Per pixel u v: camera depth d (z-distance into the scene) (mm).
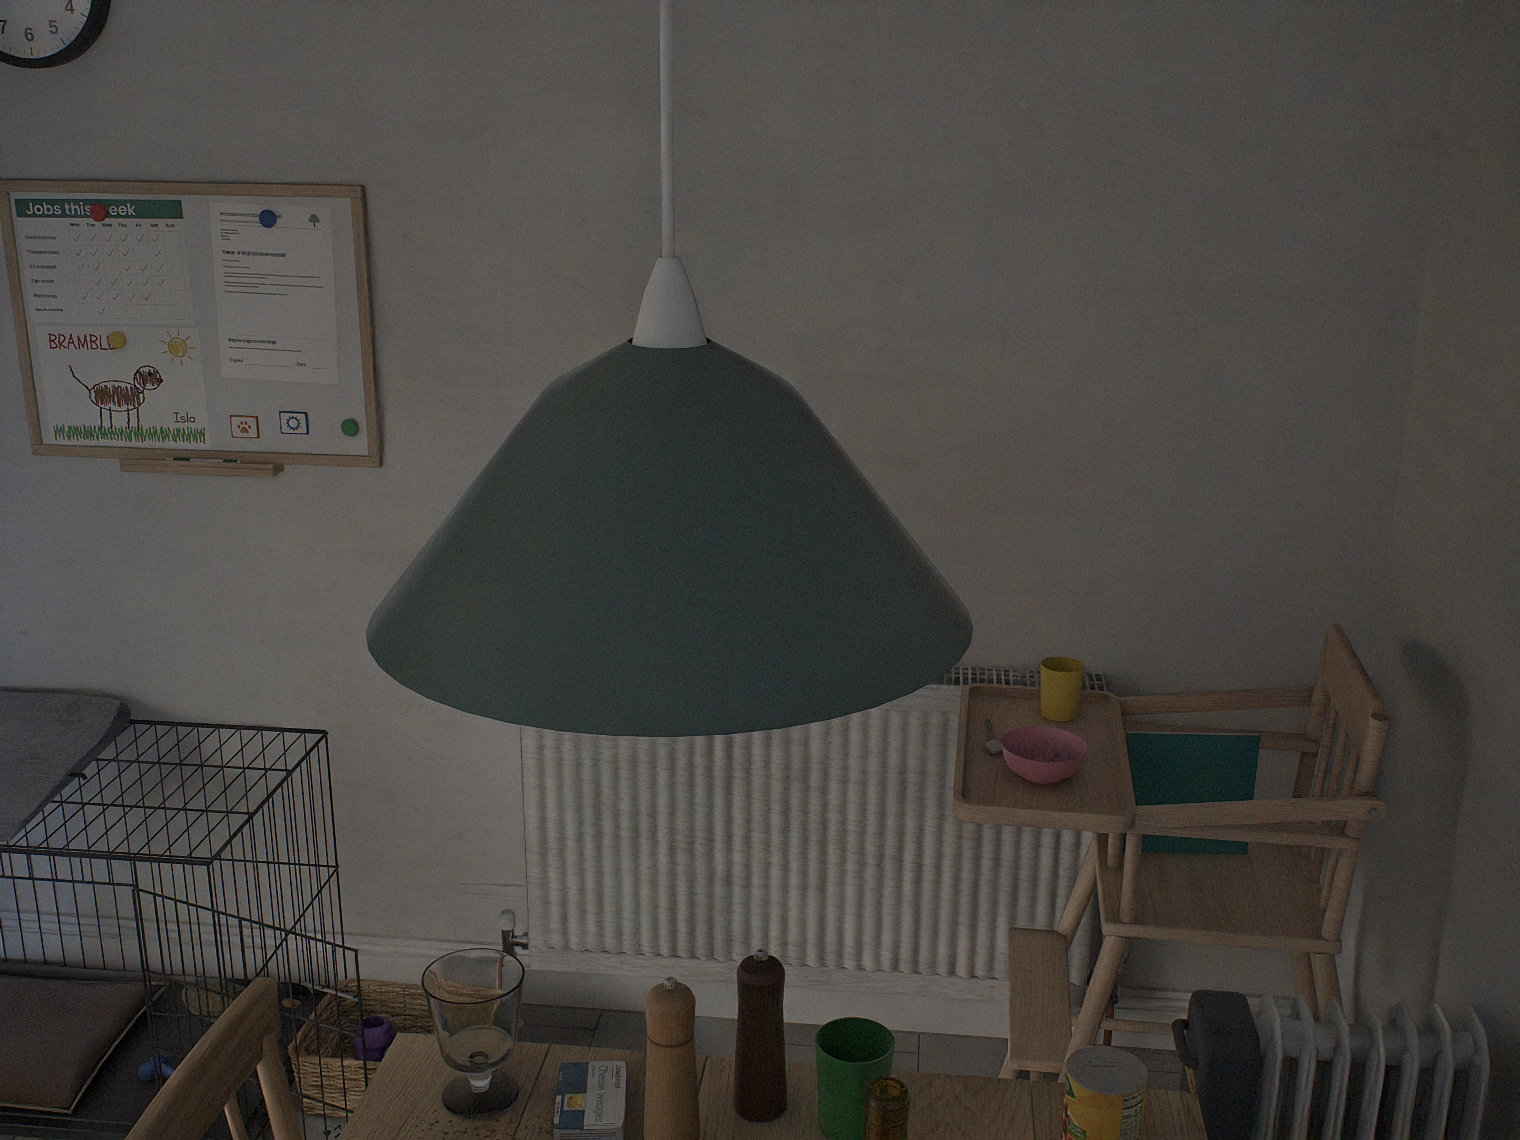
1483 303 2273
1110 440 2688
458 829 3056
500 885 3083
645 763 2827
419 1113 1635
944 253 2625
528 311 2733
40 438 2889
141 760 3088
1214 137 2523
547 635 706
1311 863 2492
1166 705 2587
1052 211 2585
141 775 2805
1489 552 2206
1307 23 2457
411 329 2766
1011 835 2790
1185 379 2643
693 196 2642
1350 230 2542
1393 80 2468
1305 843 2233
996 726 2533
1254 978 2962
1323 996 2295
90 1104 2819
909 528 2774
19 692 2994
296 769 3056
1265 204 2545
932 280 2640
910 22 2522
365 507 2876
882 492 2760
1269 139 2515
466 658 719
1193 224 2567
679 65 2581
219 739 3013
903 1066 2961
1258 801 2207
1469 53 2382
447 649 727
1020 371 2669
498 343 2756
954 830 2799
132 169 2735
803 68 2561
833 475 766
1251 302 2593
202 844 3131
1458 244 2395
